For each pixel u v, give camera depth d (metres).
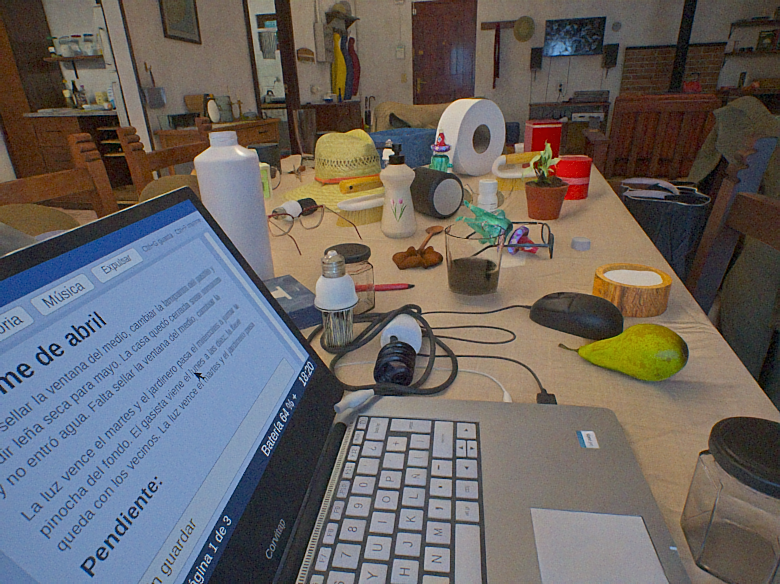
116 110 4.154
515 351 0.538
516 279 0.730
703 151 1.515
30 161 4.678
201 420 0.287
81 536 0.204
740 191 0.750
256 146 1.544
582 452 0.371
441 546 0.302
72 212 4.640
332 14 5.872
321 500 0.336
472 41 6.619
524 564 0.287
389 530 0.312
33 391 0.214
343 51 6.285
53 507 0.200
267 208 1.213
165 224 0.342
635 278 0.629
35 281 0.239
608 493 0.334
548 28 6.257
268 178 1.270
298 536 0.306
